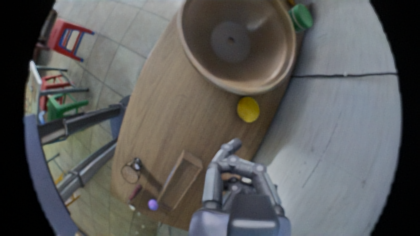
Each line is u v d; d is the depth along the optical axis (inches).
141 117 12.83
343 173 5.03
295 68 15.33
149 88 12.47
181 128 13.82
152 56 11.91
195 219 3.37
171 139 13.83
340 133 6.48
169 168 14.38
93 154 21.54
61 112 20.51
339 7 6.93
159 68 12.30
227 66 12.56
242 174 5.23
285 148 12.12
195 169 12.99
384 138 2.16
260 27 11.52
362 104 4.74
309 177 7.89
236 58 13.12
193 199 15.73
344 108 6.61
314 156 8.31
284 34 9.98
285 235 2.38
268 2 9.04
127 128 12.70
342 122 6.54
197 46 10.38
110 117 28.52
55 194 3.67
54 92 15.23
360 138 4.45
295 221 6.81
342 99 6.99
